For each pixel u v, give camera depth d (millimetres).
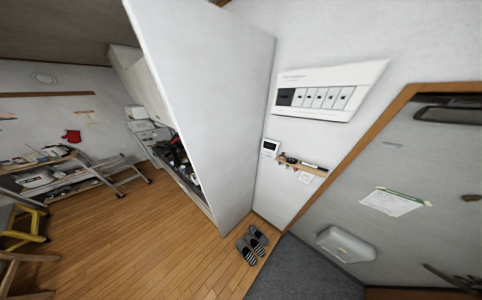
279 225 1333
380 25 324
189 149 442
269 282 1091
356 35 358
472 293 562
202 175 566
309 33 420
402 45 318
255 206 1507
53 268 1155
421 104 407
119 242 1343
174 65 292
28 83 1460
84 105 1837
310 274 1132
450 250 552
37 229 1350
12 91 1416
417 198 536
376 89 385
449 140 406
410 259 690
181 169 1337
